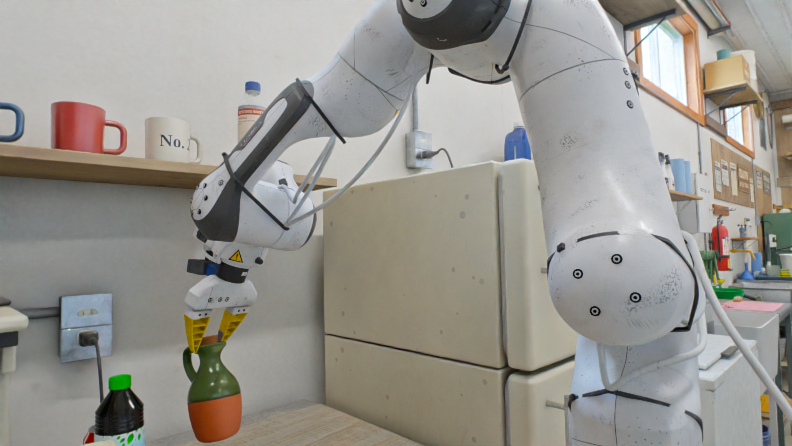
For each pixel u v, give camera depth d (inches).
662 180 15.51
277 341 46.57
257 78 46.65
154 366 38.62
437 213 36.10
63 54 35.37
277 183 28.00
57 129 30.29
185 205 41.12
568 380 33.16
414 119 61.32
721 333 91.44
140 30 39.29
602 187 15.13
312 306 49.63
